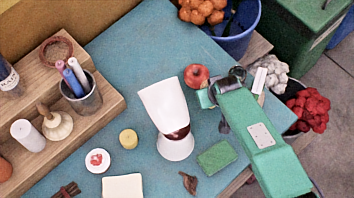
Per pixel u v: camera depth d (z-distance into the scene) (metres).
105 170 1.266
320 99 1.580
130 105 1.365
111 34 1.461
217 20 1.403
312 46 1.818
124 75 1.404
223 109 0.990
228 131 1.121
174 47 1.434
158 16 1.479
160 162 1.296
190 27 1.459
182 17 1.426
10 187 1.215
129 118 1.350
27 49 1.274
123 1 1.438
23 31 1.211
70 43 1.249
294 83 1.795
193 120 1.339
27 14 1.177
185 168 1.286
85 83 1.193
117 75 1.405
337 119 2.140
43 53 1.247
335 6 1.647
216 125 1.331
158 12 1.485
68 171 1.297
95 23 1.414
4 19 1.133
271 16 1.793
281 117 1.332
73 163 1.305
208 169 1.256
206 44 1.433
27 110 1.231
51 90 1.245
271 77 1.603
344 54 2.266
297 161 0.833
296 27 1.696
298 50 1.815
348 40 2.294
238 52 1.667
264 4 1.772
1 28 1.147
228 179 1.270
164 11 1.485
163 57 1.422
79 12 1.320
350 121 2.134
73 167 1.301
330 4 1.651
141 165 1.295
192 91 1.374
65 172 1.296
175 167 1.288
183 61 1.414
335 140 2.103
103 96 1.303
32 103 1.224
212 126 1.330
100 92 1.309
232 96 0.992
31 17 1.195
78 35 1.396
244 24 1.763
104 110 1.287
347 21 2.018
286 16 1.699
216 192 1.258
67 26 1.327
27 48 1.271
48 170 1.281
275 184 0.812
